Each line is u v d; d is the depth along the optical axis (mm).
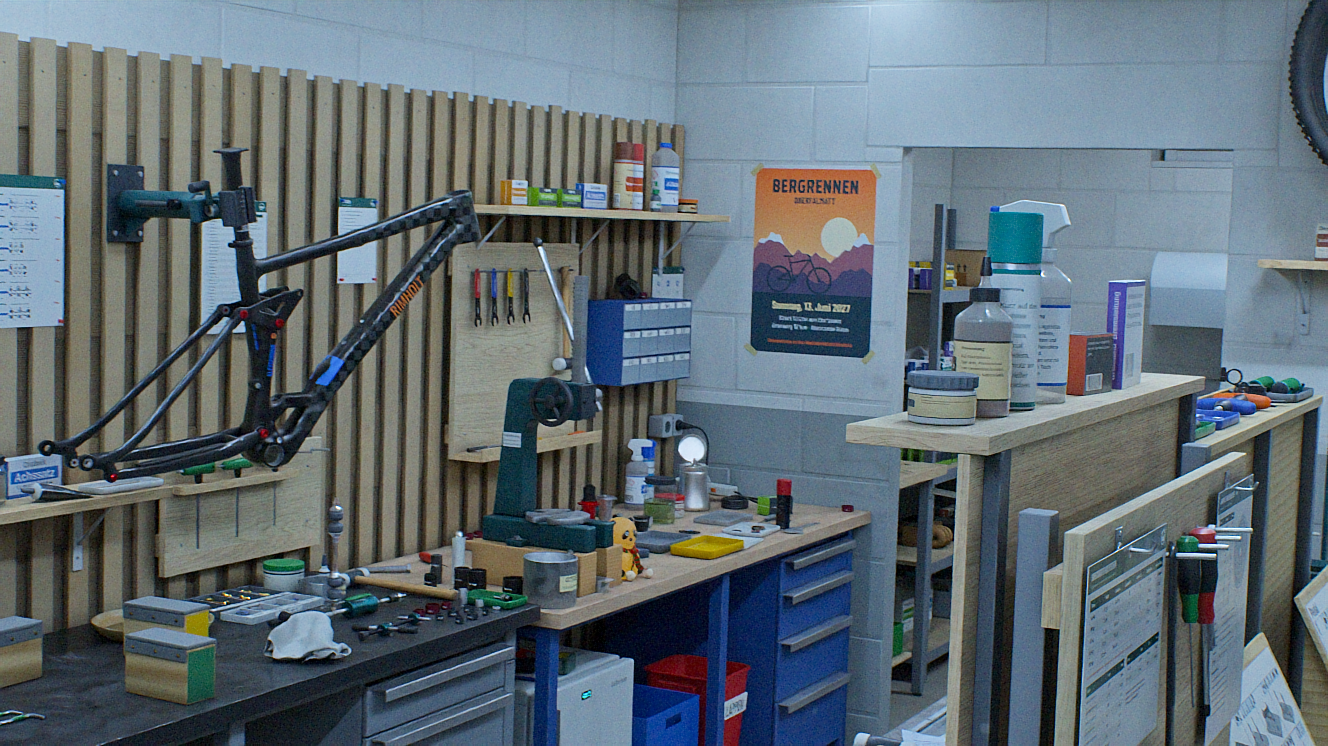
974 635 1671
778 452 5850
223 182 4035
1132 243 7855
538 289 5118
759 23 5803
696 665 5331
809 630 5425
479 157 4883
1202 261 7458
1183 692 2001
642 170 5441
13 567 3553
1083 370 2060
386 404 4588
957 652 1641
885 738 3015
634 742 4679
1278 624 3278
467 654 3885
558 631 4136
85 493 3504
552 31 5270
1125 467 2138
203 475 3958
